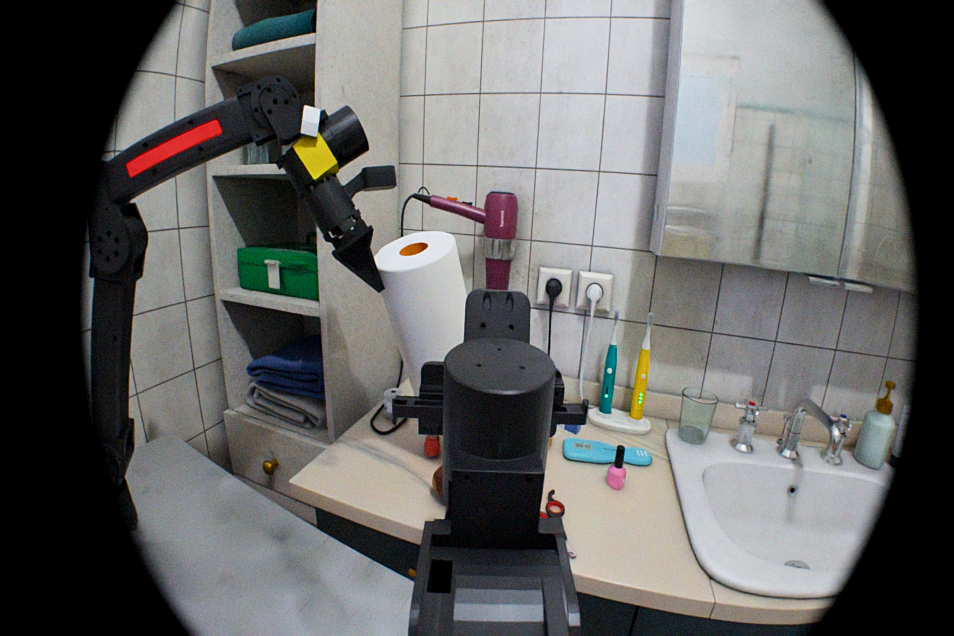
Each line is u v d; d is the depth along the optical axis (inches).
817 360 31.08
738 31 23.27
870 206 22.81
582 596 21.20
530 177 35.08
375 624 15.24
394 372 42.01
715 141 25.18
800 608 16.23
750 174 24.95
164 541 16.79
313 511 34.15
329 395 31.59
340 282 31.30
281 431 33.45
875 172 22.22
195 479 21.79
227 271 33.85
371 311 36.32
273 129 16.93
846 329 29.86
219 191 31.95
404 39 35.66
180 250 30.47
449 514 8.12
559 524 7.50
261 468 35.13
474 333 10.00
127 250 14.30
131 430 17.24
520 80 33.61
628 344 35.61
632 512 23.70
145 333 27.83
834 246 24.14
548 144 34.07
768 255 25.61
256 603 15.12
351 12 27.98
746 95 24.00
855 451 27.81
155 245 28.05
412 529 21.69
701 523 21.89
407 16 35.12
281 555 17.85
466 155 36.31
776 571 18.12
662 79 30.44
